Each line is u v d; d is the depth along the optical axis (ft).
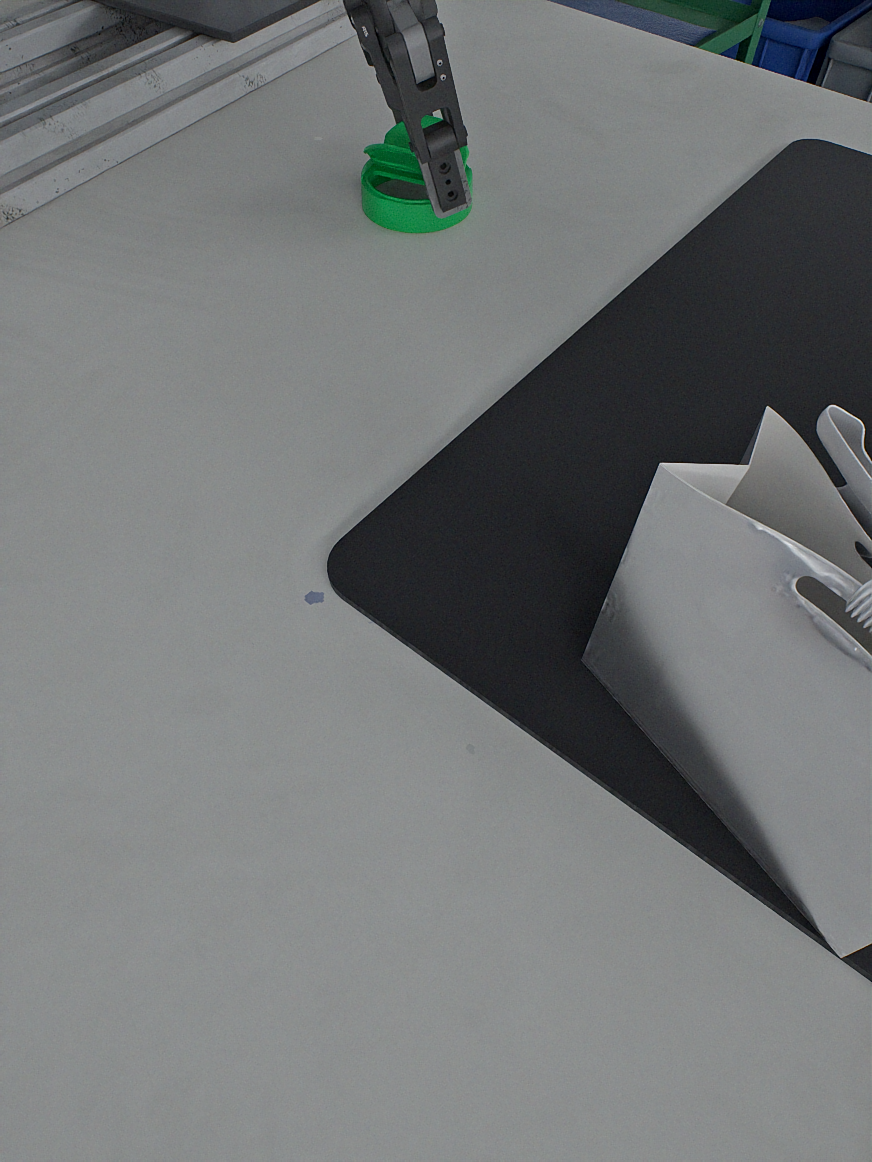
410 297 1.329
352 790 0.814
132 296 1.330
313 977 0.710
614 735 0.838
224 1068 0.668
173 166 1.596
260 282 1.355
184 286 1.347
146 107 1.613
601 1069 0.668
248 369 1.216
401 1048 0.677
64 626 0.934
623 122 1.715
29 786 0.816
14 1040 0.680
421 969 0.714
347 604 0.954
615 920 0.739
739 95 1.796
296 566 0.988
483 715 0.865
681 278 1.342
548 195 1.530
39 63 1.746
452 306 1.314
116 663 0.904
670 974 0.712
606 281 1.358
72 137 1.485
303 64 1.895
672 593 0.694
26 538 1.014
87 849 0.778
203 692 0.882
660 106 1.762
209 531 1.022
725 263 1.369
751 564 0.617
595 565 0.974
